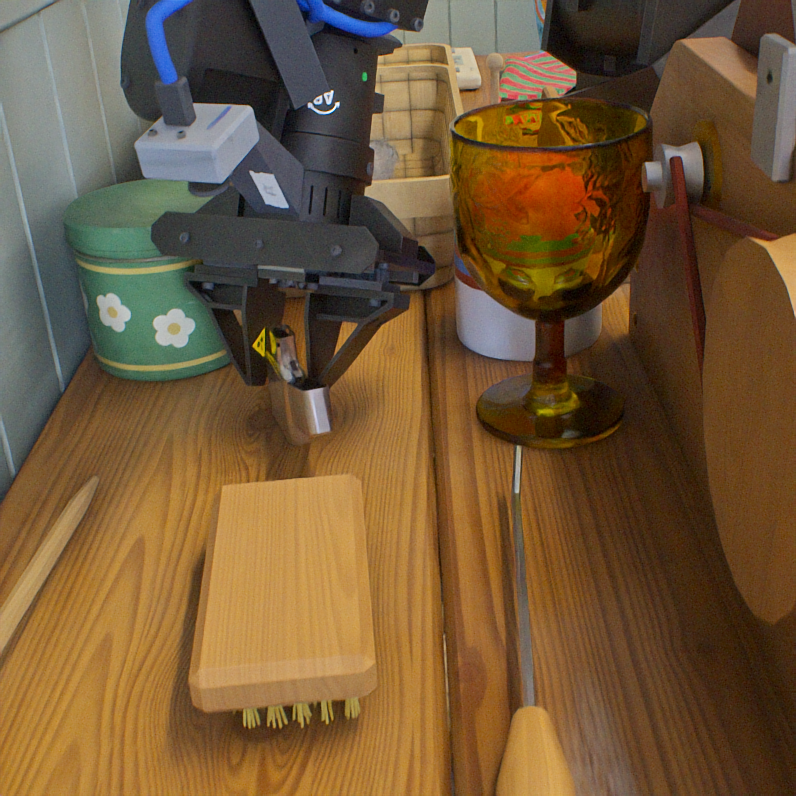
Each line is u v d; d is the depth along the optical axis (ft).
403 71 3.158
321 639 1.209
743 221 1.304
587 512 1.572
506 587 1.432
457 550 1.509
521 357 2.003
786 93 1.086
